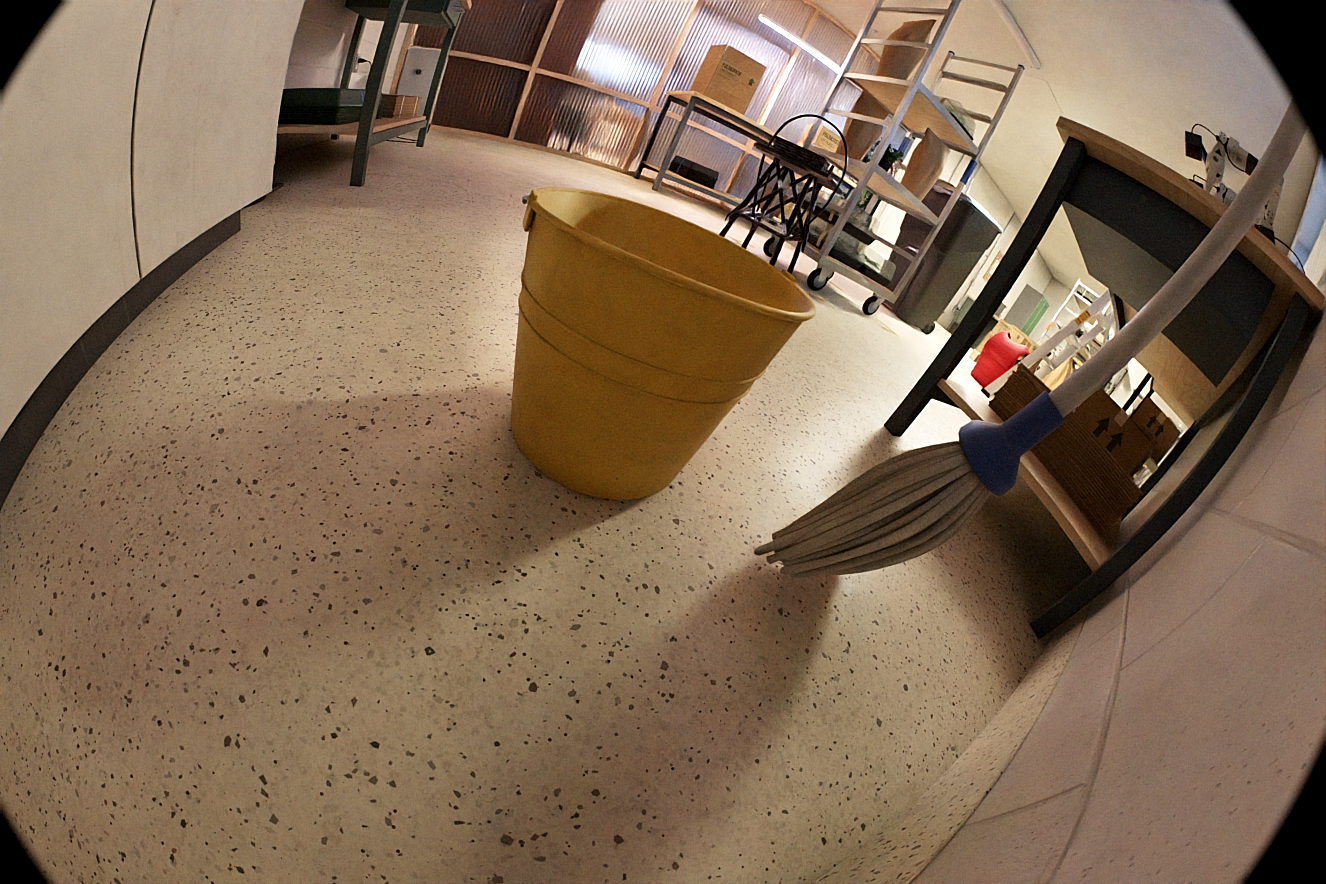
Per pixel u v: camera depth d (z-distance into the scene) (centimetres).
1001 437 26.6
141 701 11.5
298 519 27.8
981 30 136.6
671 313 27.3
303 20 70.1
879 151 142.3
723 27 901.4
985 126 275.8
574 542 37.9
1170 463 102.2
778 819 24.1
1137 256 40.5
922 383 82.6
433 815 17.8
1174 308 13.0
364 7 85.2
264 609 21.7
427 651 25.7
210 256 46.4
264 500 27.2
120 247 19.6
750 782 26.1
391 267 63.2
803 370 96.0
